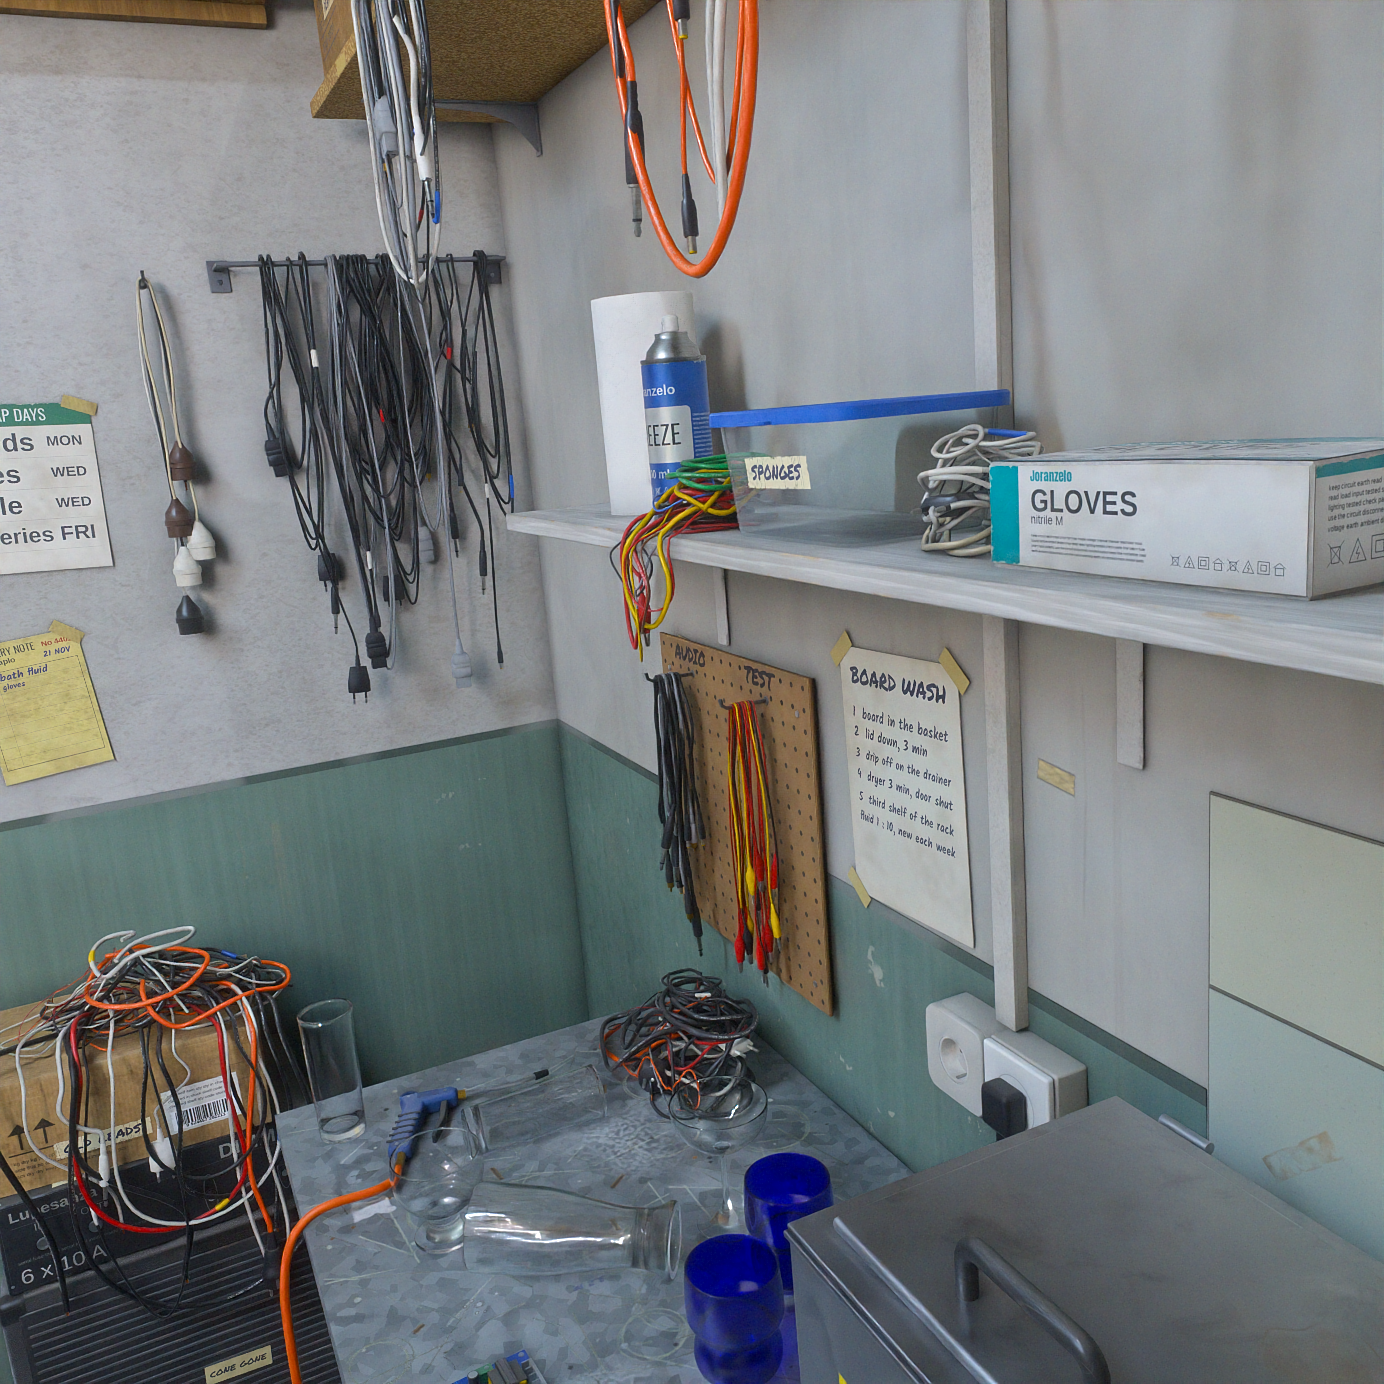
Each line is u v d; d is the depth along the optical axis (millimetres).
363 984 2162
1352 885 782
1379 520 583
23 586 1842
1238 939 873
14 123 1746
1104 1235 735
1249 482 587
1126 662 919
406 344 2018
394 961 2179
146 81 1805
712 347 1449
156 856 1981
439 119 1875
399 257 1394
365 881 2133
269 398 1920
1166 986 950
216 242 1876
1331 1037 817
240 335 1911
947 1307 688
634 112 792
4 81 1734
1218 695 856
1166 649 892
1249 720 836
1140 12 823
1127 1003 992
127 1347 1764
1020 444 841
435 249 1286
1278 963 845
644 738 1859
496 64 1614
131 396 1861
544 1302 1191
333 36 1679
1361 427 729
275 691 2018
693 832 1622
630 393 1322
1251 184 769
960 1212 765
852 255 1163
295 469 1976
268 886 2064
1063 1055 1067
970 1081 1136
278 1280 1795
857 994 1390
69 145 1778
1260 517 585
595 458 1848
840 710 1321
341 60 1585
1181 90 804
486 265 1983
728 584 1514
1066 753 1007
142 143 1815
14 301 1779
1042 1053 1073
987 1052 1103
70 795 1915
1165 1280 696
